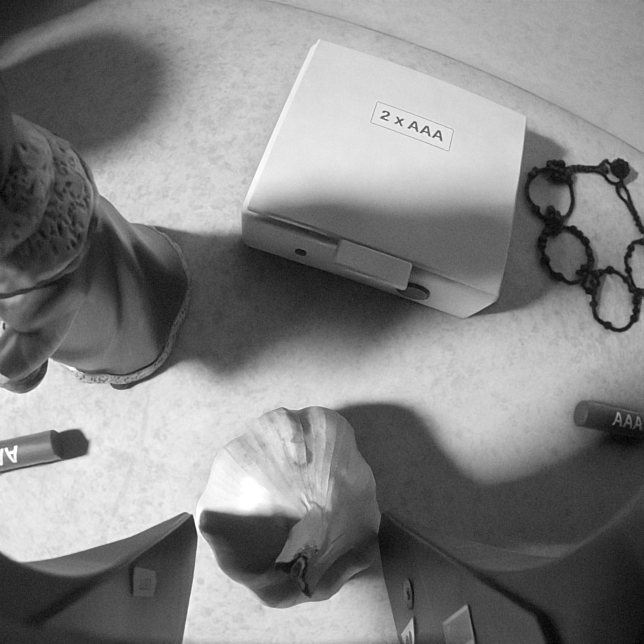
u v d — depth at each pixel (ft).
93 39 0.652
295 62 0.681
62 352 0.434
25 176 0.240
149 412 0.573
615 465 0.635
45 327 0.309
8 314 0.286
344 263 0.527
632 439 0.645
